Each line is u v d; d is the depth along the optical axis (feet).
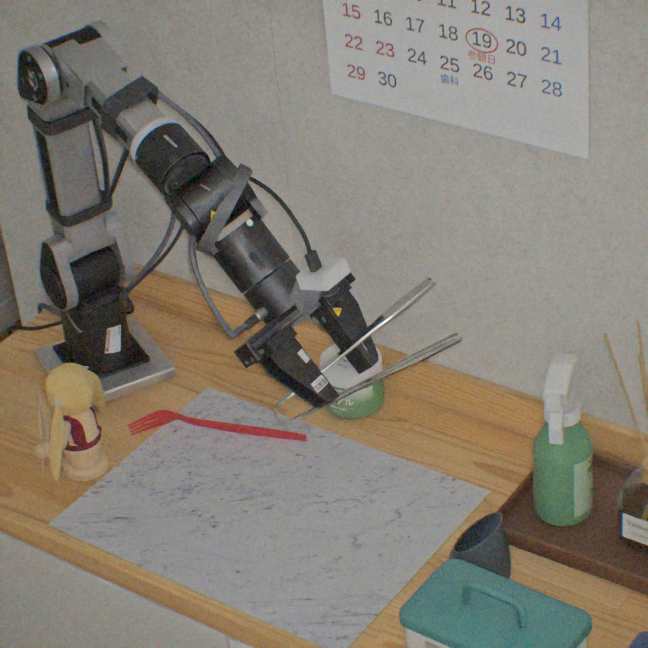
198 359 7.026
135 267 7.300
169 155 5.697
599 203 5.788
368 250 6.517
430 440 6.502
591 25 5.450
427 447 6.471
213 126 6.654
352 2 5.935
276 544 6.106
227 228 6.903
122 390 6.853
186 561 6.072
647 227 5.725
